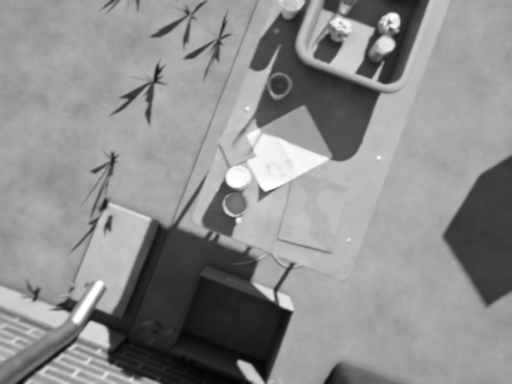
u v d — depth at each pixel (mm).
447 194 2352
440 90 2387
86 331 2153
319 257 1596
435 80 2390
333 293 2317
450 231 2339
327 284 2320
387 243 2334
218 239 2333
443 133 2372
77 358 1915
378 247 2333
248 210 1606
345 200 1609
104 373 1875
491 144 2369
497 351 2301
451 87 2388
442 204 2348
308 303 2314
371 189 1612
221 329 2296
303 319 2308
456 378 2292
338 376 2148
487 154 2366
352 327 2307
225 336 2294
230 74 2389
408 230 2339
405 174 2358
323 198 1605
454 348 2302
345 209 1607
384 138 1623
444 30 2407
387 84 1584
